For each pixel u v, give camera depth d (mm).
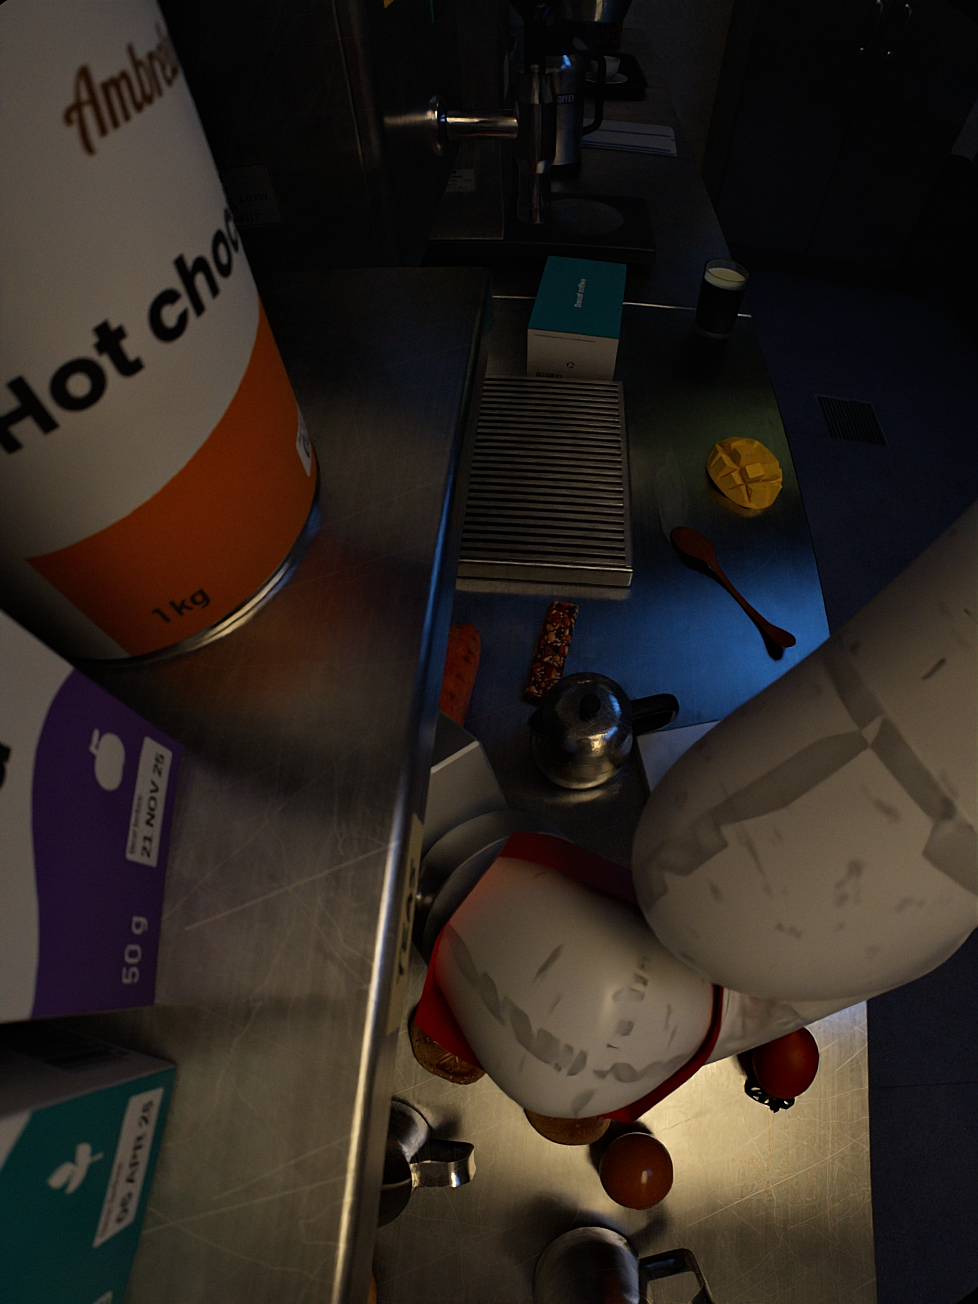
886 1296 939
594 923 178
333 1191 119
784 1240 399
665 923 141
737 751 139
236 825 161
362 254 353
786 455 781
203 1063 133
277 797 164
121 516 136
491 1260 405
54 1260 87
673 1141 443
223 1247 113
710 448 788
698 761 149
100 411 114
